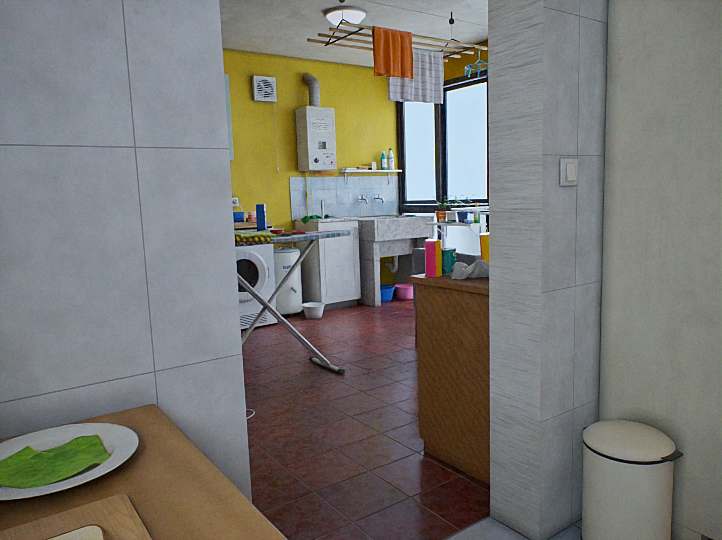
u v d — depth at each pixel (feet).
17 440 2.687
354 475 7.314
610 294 5.921
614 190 5.763
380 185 20.249
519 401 5.776
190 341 3.452
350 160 19.440
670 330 5.448
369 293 18.341
